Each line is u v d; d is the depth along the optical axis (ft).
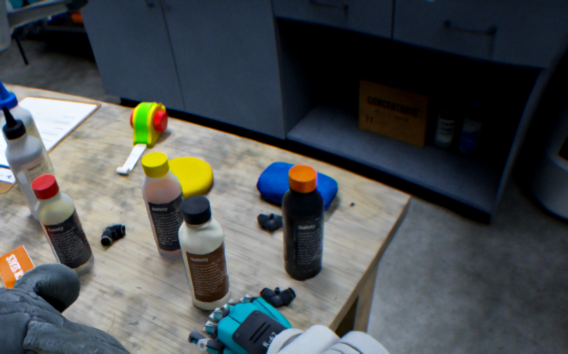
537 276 5.062
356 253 2.344
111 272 2.675
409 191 6.339
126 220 2.872
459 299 5.234
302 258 2.227
